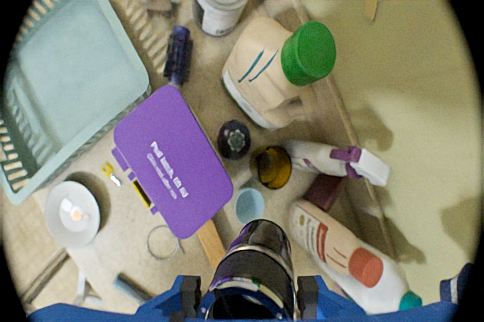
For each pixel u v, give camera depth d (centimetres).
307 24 23.9
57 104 40.0
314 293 11.7
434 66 25.3
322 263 52.2
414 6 23.8
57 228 40.5
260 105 37.0
